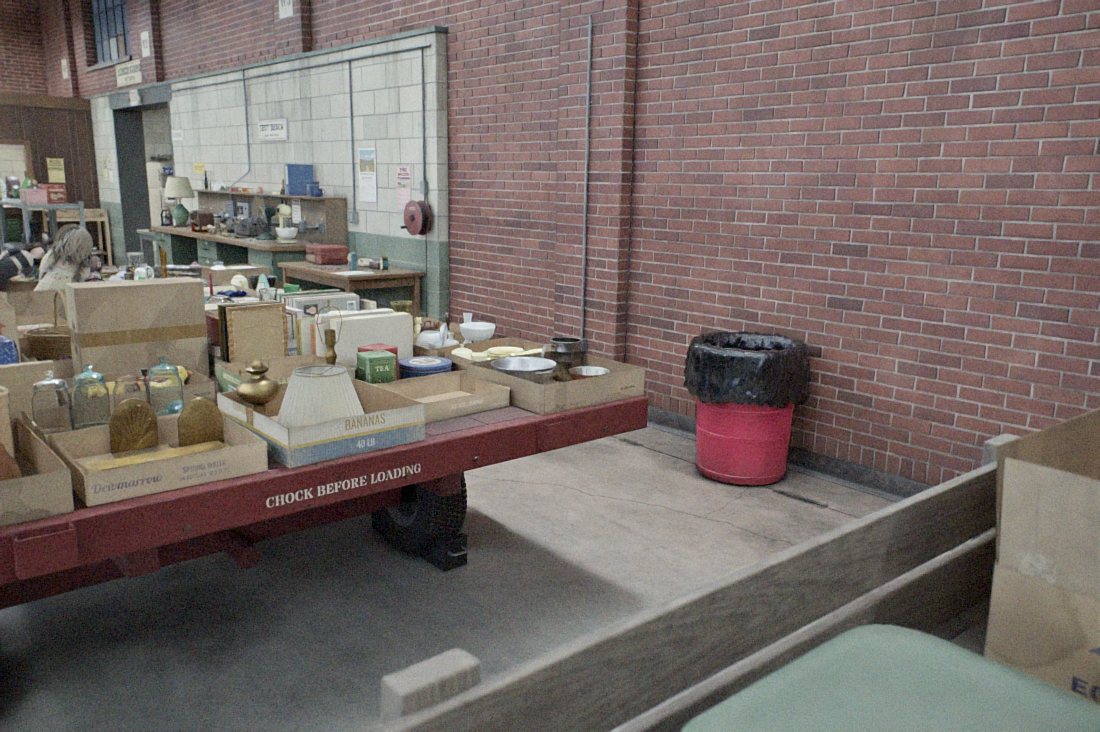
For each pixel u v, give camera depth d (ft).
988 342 12.865
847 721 2.741
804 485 14.797
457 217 22.759
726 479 14.725
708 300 16.718
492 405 9.253
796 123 14.822
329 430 7.485
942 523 4.635
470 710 2.676
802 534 12.737
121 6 42.925
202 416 7.646
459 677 2.707
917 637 3.225
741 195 15.852
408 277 23.407
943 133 12.994
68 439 7.391
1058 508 3.839
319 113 27.151
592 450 16.478
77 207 24.524
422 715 2.588
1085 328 11.889
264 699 8.542
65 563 6.074
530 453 8.897
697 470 15.451
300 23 27.353
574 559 11.744
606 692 3.082
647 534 12.617
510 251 21.218
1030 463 3.892
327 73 26.440
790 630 3.822
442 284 23.291
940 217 13.169
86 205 46.925
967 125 12.741
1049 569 3.938
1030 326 12.403
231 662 9.175
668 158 17.052
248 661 9.196
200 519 6.787
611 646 3.058
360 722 8.201
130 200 44.589
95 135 46.330
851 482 14.797
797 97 14.753
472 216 22.269
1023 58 12.078
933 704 2.843
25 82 53.238
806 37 14.498
